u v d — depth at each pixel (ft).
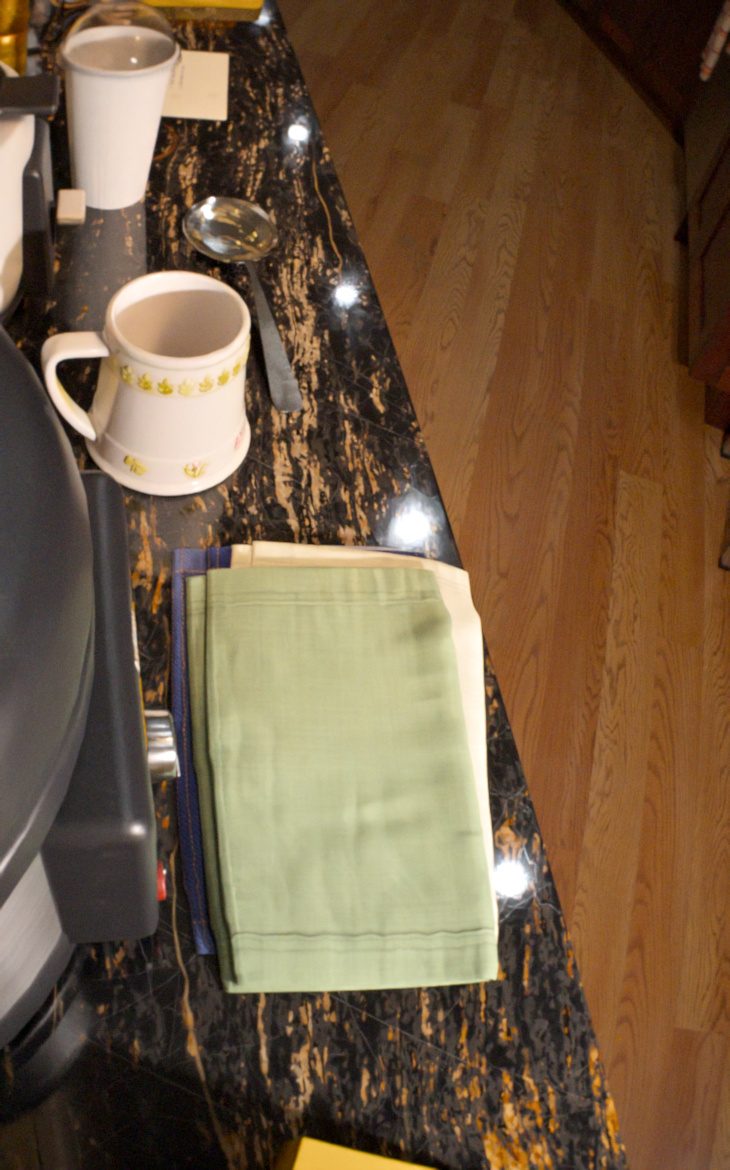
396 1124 1.336
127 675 1.070
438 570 1.920
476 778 1.673
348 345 2.276
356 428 2.127
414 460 2.108
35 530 0.843
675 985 4.596
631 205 8.846
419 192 8.126
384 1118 1.338
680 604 6.048
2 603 0.788
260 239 2.434
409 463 2.100
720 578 6.252
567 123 9.633
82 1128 1.237
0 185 1.707
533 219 8.260
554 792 5.118
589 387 7.056
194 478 1.911
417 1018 1.443
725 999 4.589
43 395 0.959
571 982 1.522
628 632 5.832
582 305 7.644
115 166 2.296
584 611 5.853
